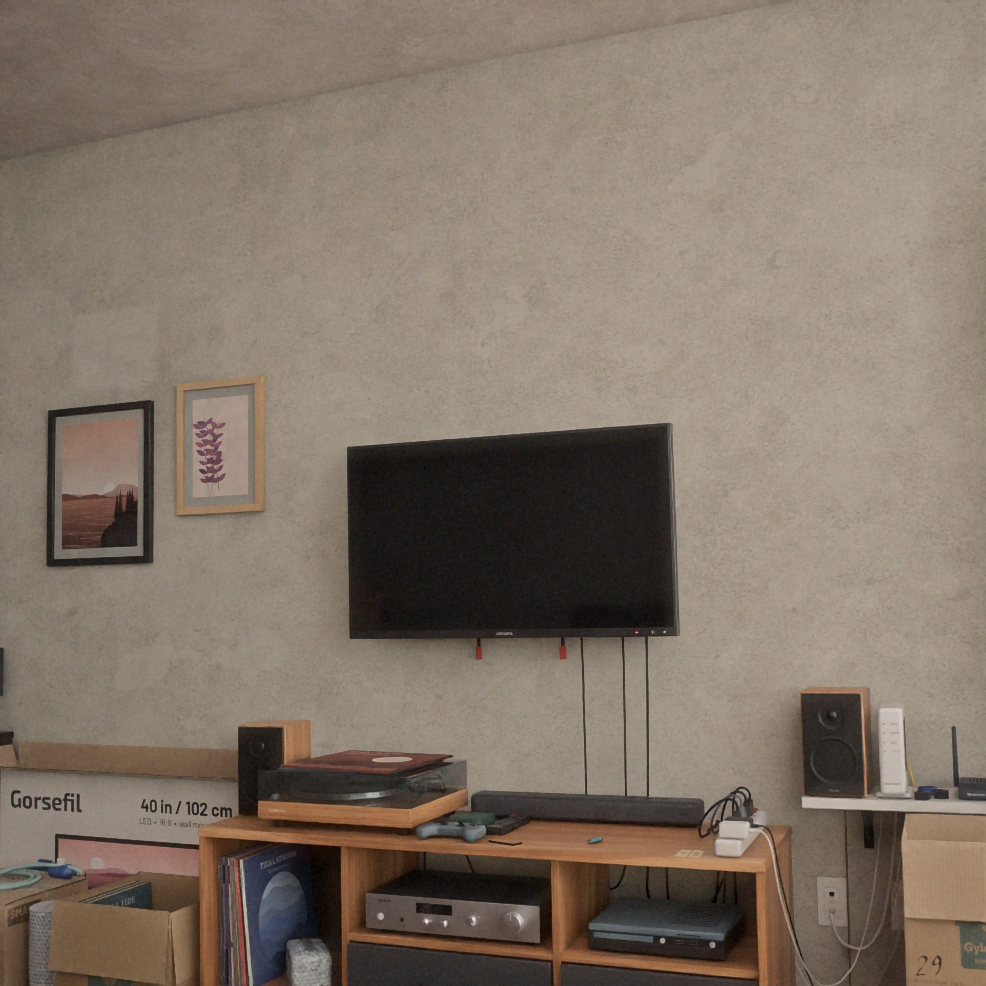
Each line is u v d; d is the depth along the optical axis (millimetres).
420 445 3124
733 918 2572
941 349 2801
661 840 2635
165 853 3292
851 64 2930
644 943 2516
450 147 3329
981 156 2799
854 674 2818
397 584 3121
